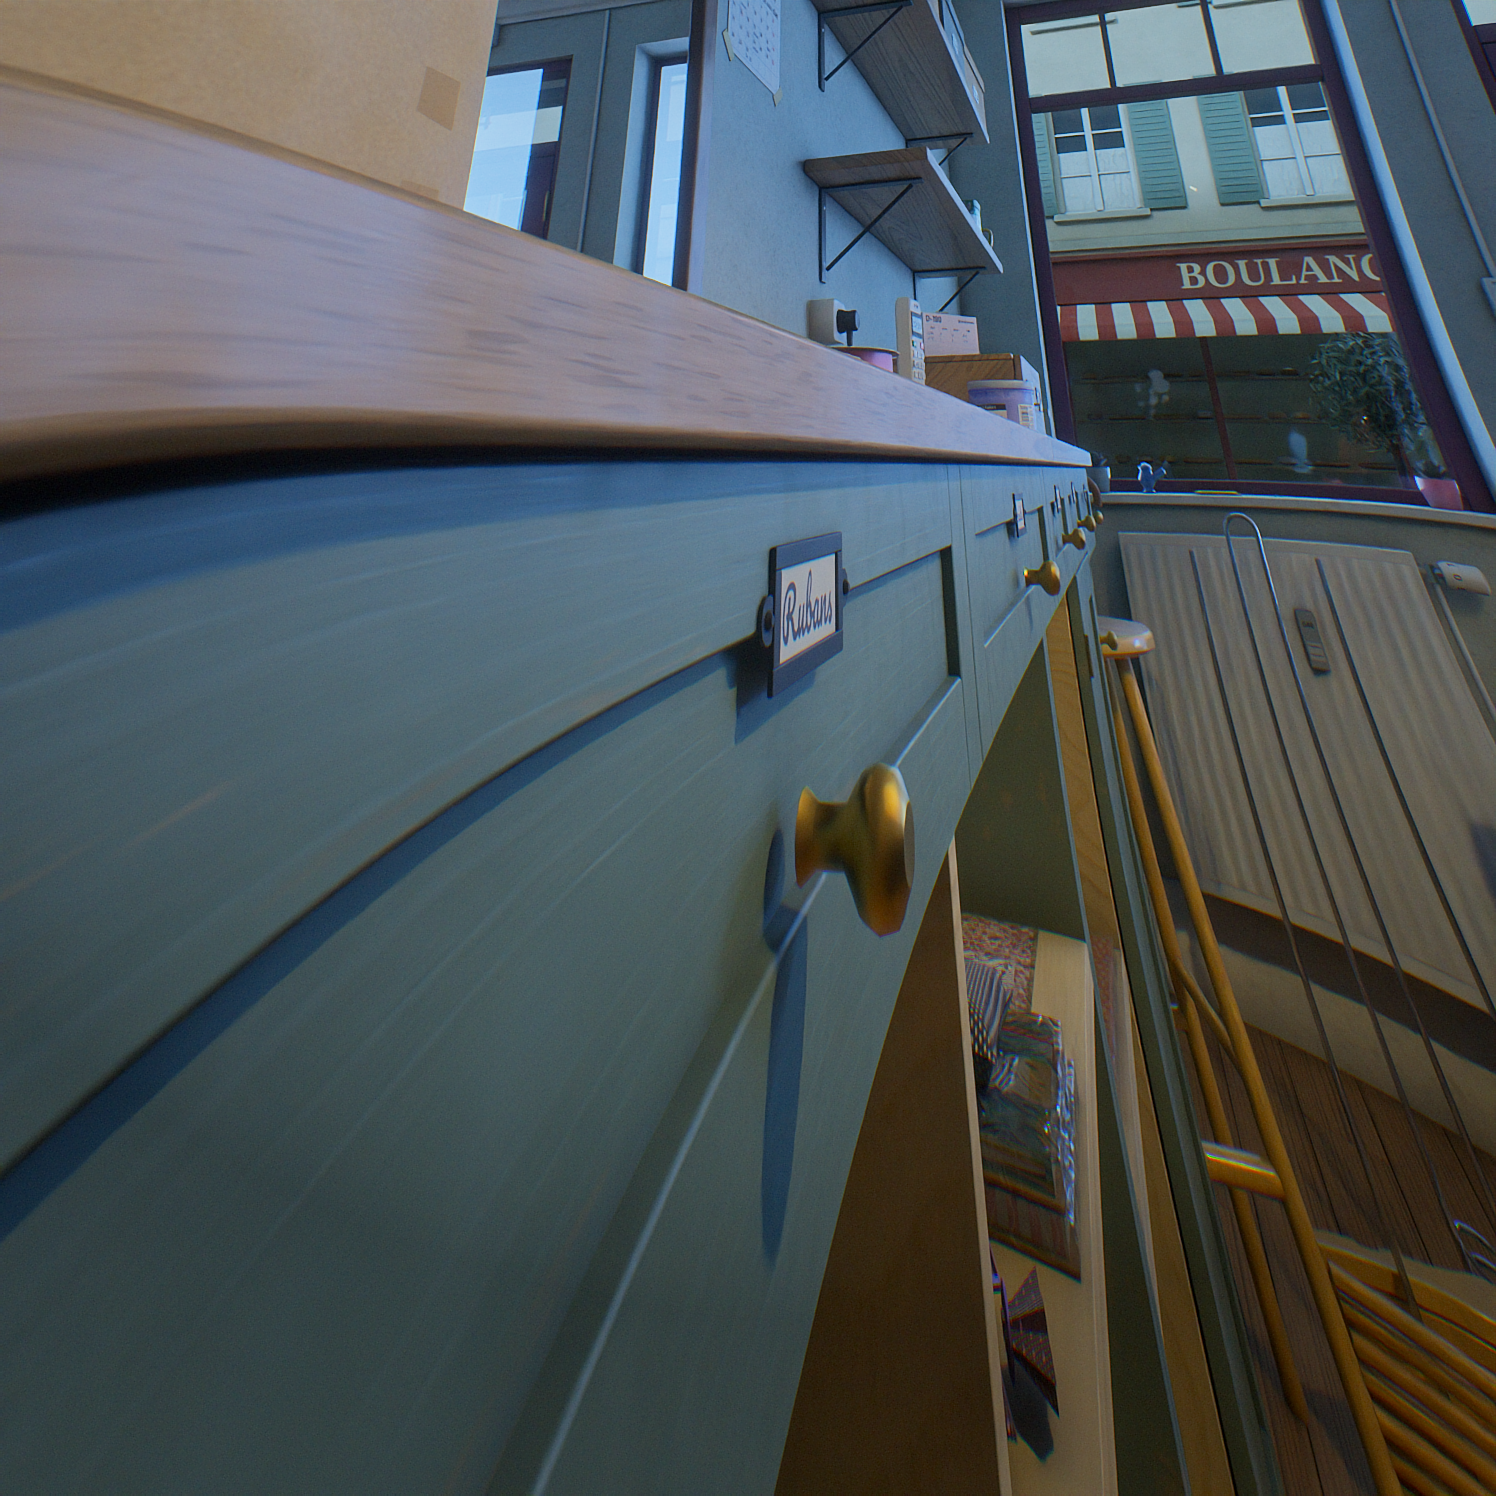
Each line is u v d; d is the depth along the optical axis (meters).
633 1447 0.186
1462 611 2.348
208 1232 0.126
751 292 1.194
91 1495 0.122
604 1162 0.186
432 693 0.135
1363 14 2.974
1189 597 2.381
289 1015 0.129
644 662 0.186
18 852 0.098
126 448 0.088
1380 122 2.823
